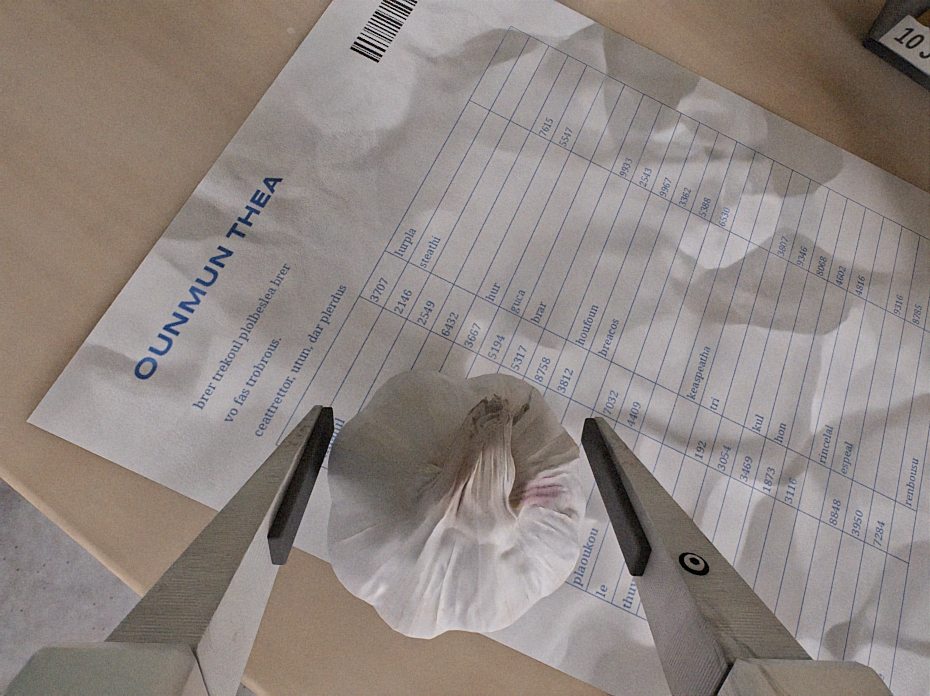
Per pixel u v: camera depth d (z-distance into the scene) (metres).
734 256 0.143
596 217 0.139
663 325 0.134
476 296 0.127
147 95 0.128
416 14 0.146
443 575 0.074
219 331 0.115
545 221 0.136
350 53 0.140
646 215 0.142
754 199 0.149
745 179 0.150
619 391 0.127
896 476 0.133
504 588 0.075
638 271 0.137
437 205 0.132
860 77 0.169
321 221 0.126
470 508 0.070
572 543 0.082
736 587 0.059
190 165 0.125
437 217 0.131
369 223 0.128
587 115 0.147
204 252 0.119
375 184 0.131
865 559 0.126
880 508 0.130
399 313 0.123
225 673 0.055
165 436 0.108
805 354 0.138
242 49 0.135
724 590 0.058
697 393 0.130
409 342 0.122
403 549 0.073
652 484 0.077
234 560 0.058
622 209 0.141
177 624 0.050
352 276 0.124
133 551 0.103
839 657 0.119
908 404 0.139
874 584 0.125
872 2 0.180
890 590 0.125
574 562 0.086
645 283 0.136
